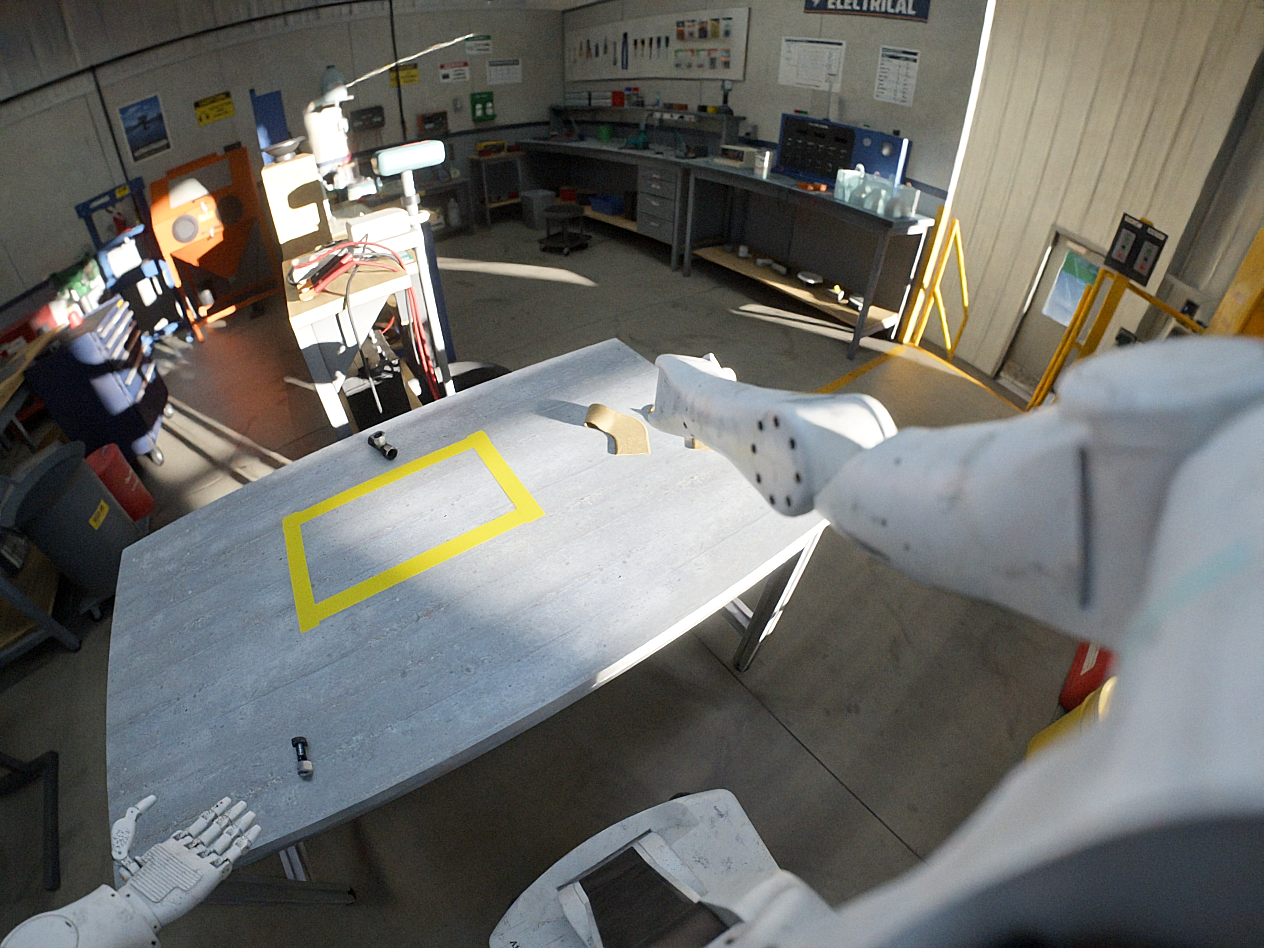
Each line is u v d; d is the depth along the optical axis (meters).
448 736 0.551
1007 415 2.395
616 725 1.236
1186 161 2.035
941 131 1.979
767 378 2.493
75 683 1.025
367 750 0.522
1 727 0.789
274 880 0.588
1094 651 1.130
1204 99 1.619
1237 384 0.065
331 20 2.505
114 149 1.968
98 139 1.821
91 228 2.032
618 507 0.846
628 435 0.983
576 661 0.640
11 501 0.908
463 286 3.394
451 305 3.139
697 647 1.414
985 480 0.173
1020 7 2.449
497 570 0.745
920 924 0.059
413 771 0.511
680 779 1.127
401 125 3.607
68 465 1.108
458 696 0.592
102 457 1.415
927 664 1.338
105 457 1.414
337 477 0.885
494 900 0.875
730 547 0.788
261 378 2.531
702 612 0.724
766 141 2.958
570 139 4.005
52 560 1.004
